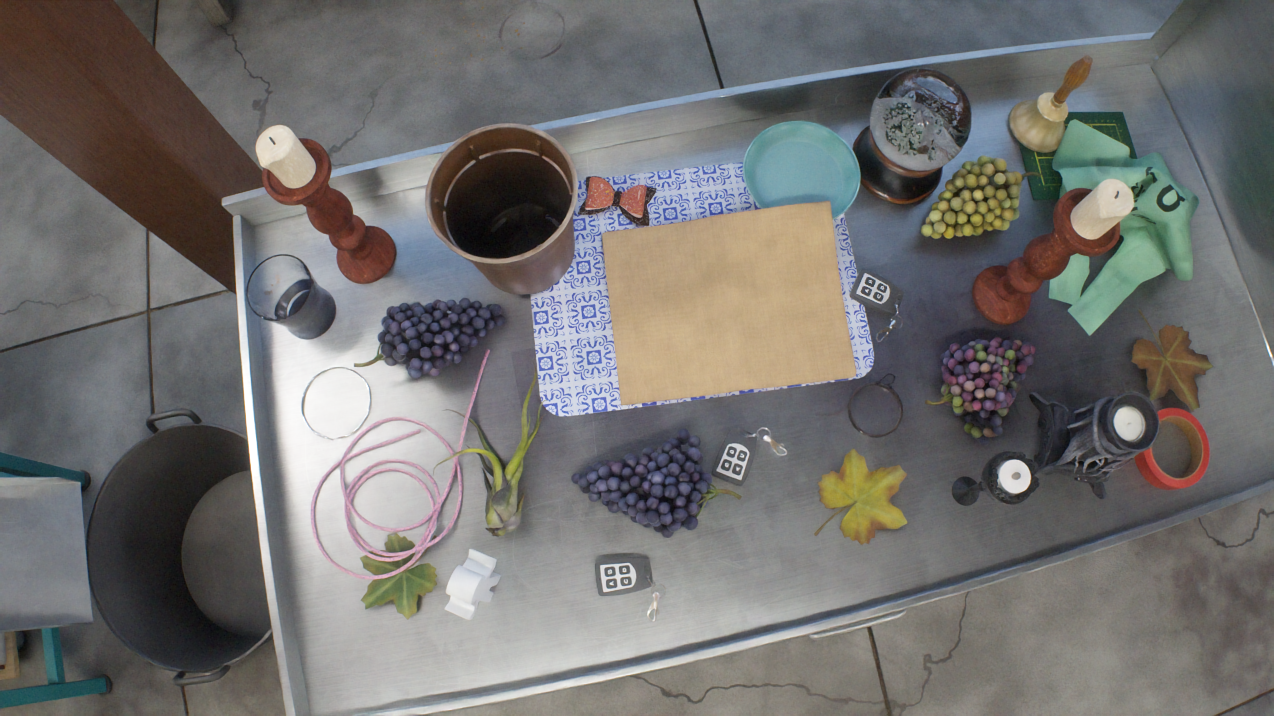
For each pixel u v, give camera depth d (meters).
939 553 0.899
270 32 2.116
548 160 0.890
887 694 1.678
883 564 0.897
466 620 0.882
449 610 0.809
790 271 0.974
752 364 0.946
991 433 0.884
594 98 2.047
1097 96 1.056
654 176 1.017
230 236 1.171
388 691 0.861
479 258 0.820
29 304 1.912
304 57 2.091
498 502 0.881
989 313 0.963
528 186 0.964
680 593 0.890
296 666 0.852
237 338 1.885
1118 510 0.909
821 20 2.112
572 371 0.953
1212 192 1.015
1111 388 0.948
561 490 0.920
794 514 0.912
